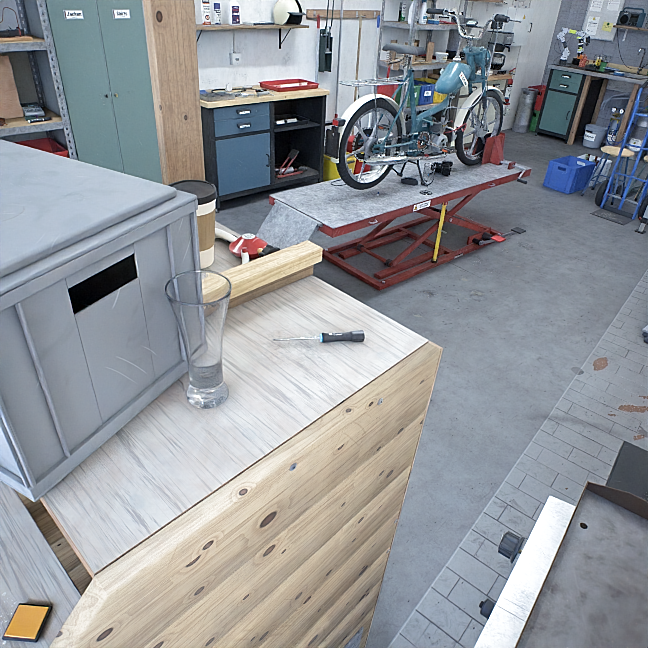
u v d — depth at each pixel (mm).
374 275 3507
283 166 4965
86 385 560
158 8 883
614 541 946
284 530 696
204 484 582
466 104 3562
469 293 3395
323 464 690
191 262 662
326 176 5039
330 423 673
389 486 942
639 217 4405
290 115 4754
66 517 535
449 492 2059
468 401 2516
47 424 526
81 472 582
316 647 1077
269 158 4337
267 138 4282
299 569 800
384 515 1001
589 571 894
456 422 2391
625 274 3745
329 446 678
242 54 4295
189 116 1021
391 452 866
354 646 1316
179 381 717
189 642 638
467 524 1940
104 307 548
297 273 952
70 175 616
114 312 564
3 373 460
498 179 3715
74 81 3136
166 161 1029
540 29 6855
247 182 4353
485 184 3630
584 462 2223
